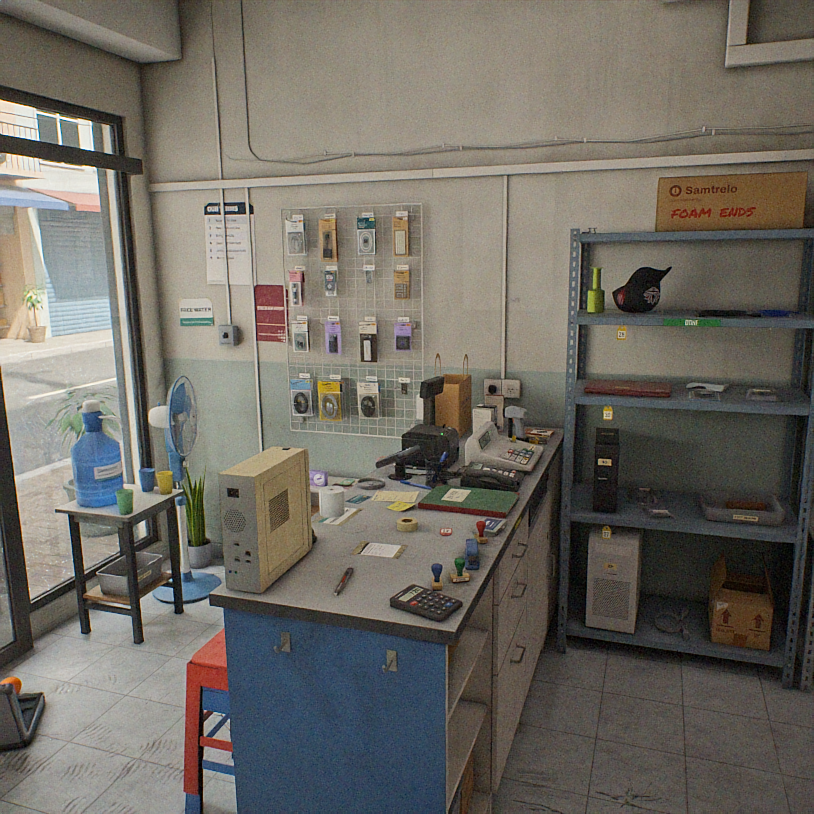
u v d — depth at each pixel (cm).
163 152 384.0
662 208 272.4
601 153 315.0
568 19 308.9
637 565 300.7
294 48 350.0
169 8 358.6
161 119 380.6
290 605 170.8
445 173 336.2
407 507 235.5
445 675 162.0
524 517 242.5
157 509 335.7
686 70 298.4
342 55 343.1
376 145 346.3
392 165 345.7
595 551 305.6
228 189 376.0
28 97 317.4
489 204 334.6
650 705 279.5
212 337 396.5
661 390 290.8
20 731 252.1
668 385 301.9
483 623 210.2
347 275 364.0
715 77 295.6
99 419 325.4
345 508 236.6
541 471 274.7
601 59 307.8
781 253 300.2
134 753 255.9
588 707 278.7
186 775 224.6
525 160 325.7
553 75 315.1
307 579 184.6
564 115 316.8
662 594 344.1
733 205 265.0
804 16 281.9
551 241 328.9
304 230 361.3
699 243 309.5
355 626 165.7
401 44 333.4
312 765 178.8
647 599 339.6
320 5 341.9
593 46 307.8
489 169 329.4
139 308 391.4
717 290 310.8
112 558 383.1
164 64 373.8
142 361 397.0
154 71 376.4
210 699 218.7
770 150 294.3
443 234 344.3
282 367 386.1
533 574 269.1
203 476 416.5
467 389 337.6
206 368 401.6
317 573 188.0
